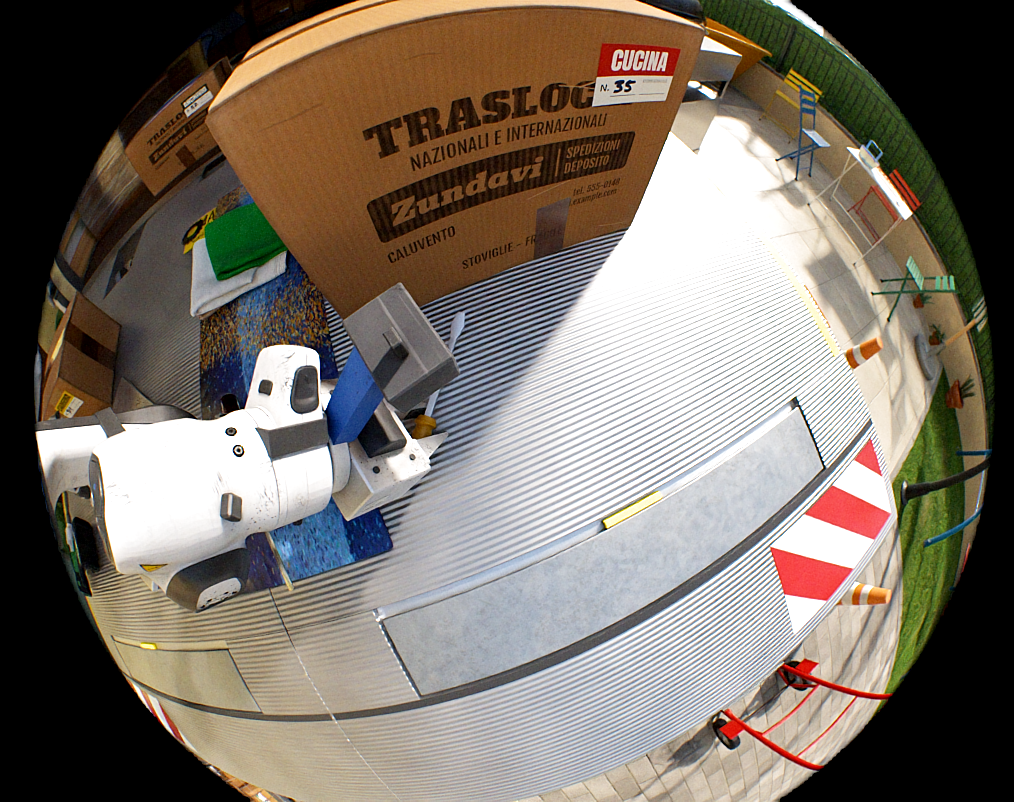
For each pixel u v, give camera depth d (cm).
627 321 45.4
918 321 163.9
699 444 40.7
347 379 21.1
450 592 36.1
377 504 28.4
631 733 29.2
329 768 24.7
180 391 40.7
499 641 33.6
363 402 21.1
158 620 28.4
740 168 188.2
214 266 42.7
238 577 17.1
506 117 24.6
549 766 27.6
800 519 37.6
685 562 36.5
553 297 46.1
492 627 34.1
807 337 46.4
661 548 37.0
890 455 127.2
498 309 45.4
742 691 30.1
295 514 20.1
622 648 33.3
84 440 10.7
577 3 15.1
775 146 211.1
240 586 18.7
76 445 9.6
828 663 93.0
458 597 35.0
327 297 34.2
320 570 34.7
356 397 20.9
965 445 120.9
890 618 94.0
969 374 109.1
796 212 179.2
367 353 19.6
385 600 34.4
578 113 26.6
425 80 18.2
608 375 43.1
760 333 46.0
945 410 139.0
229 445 16.3
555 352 43.8
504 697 31.2
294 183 20.5
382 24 12.6
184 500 12.3
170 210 55.5
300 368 20.3
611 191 40.4
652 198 53.4
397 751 27.5
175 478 12.2
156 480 11.1
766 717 87.4
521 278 46.9
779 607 33.9
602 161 34.4
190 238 50.2
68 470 8.5
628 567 36.4
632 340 44.6
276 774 21.5
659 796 75.6
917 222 131.7
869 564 108.7
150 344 43.2
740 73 228.1
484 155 27.9
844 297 158.2
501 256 43.8
